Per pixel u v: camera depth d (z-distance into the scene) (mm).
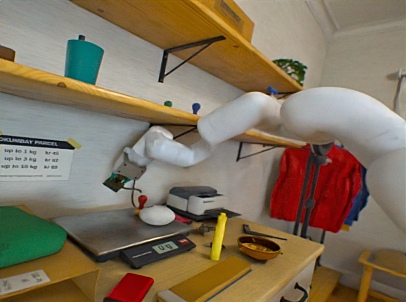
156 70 926
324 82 2328
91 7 689
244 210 1641
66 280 426
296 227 1492
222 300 426
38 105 660
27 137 651
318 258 1995
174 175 1091
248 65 982
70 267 368
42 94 539
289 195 1665
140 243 551
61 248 395
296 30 1776
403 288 1830
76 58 492
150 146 609
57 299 375
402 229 259
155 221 652
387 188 264
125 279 428
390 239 1905
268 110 475
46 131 685
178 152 628
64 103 654
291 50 1770
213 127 521
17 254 340
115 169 702
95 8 692
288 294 613
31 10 615
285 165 1702
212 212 881
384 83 2027
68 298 380
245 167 1554
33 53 632
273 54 1581
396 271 1561
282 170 1708
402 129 327
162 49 930
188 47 868
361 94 357
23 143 647
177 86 1017
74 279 425
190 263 548
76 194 777
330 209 1499
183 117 648
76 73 495
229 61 965
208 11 651
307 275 731
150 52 893
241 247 602
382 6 1842
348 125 356
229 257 568
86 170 788
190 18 682
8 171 633
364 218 2024
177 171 1101
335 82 2266
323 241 2117
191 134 1129
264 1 1399
